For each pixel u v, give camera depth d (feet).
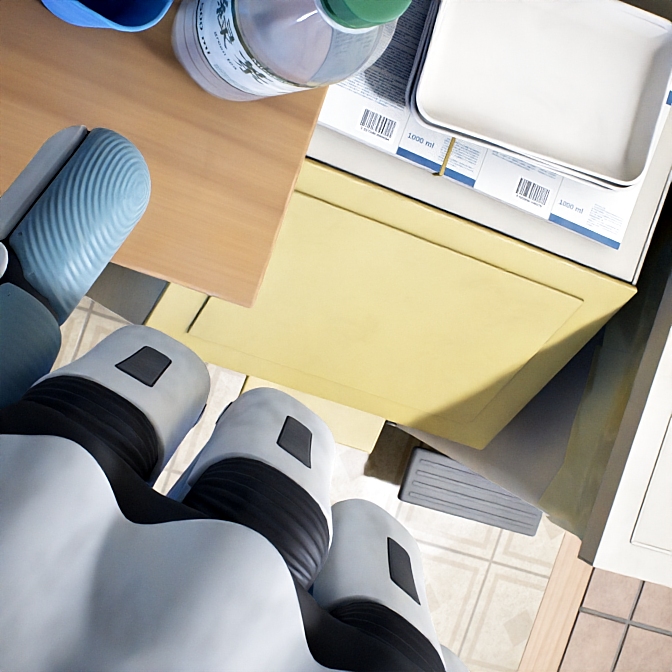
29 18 2.059
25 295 0.525
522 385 3.746
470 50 3.100
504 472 4.089
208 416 5.041
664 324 3.432
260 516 0.437
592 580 5.726
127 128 2.133
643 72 3.253
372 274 3.384
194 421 0.576
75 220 0.547
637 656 5.858
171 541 0.424
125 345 0.548
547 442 3.895
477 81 3.116
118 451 0.437
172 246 2.182
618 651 5.831
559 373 3.951
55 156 0.560
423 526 5.414
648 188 3.458
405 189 3.226
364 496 5.307
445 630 5.511
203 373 0.591
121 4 2.088
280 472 0.461
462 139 3.082
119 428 0.442
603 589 5.751
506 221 3.330
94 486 0.424
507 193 3.274
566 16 3.171
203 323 3.512
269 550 0.429
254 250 2.231
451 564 5.481
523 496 3.972
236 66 1.843
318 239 3.287
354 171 3.175
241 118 2.194
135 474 0.440
